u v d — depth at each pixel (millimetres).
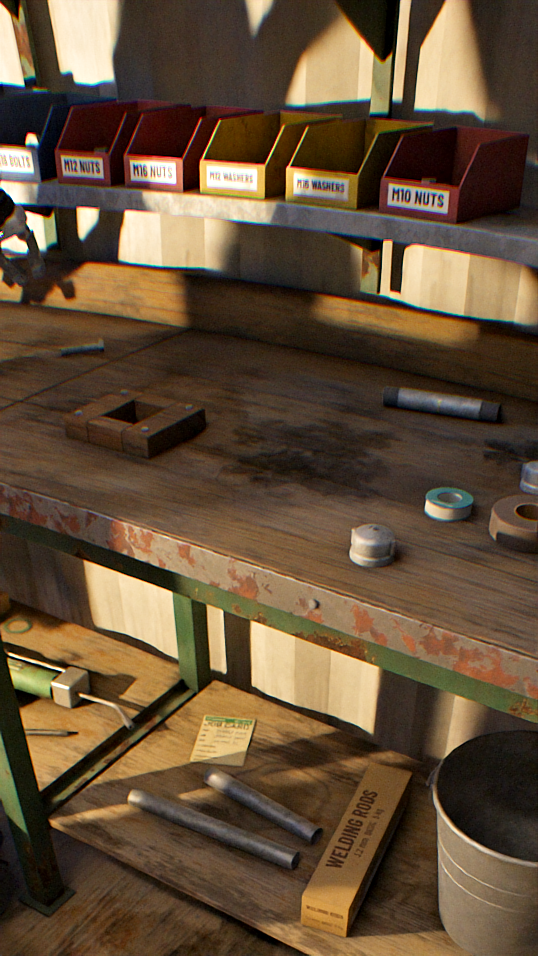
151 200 1188
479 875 1338
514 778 1510
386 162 1078
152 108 1293
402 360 1374
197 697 1954
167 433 1158
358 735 1981
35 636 2099
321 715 2000
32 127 1320
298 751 1839
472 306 1299
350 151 1163
